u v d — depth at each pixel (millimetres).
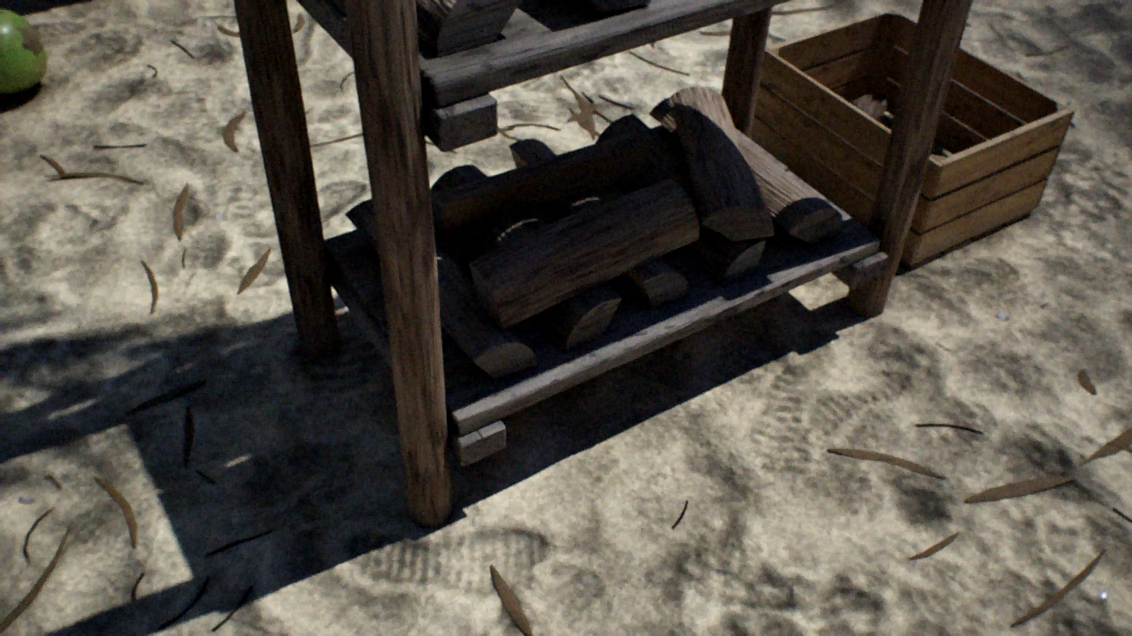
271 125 1306
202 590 1281
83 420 1475
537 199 1473
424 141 1010
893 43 1983
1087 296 1706
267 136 1316
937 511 1393
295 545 1336
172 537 1338
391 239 1057
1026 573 1327
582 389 1534
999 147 1661
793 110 1833
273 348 1582
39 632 1241
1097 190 1914
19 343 1578
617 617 1271
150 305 1643
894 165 1482
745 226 1416
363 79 947
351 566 1317
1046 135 1718
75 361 1558
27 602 1266
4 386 1515
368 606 1278
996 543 1359
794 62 1895
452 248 1502
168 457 1429
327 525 1359
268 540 1339
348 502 1388
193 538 1339
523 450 1451
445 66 994
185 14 2322
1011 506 1404
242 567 1309
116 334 1602
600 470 1429
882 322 1650
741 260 1441
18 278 1683
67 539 1338
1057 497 1417
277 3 1212
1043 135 1713
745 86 1720
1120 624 1276
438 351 1182
